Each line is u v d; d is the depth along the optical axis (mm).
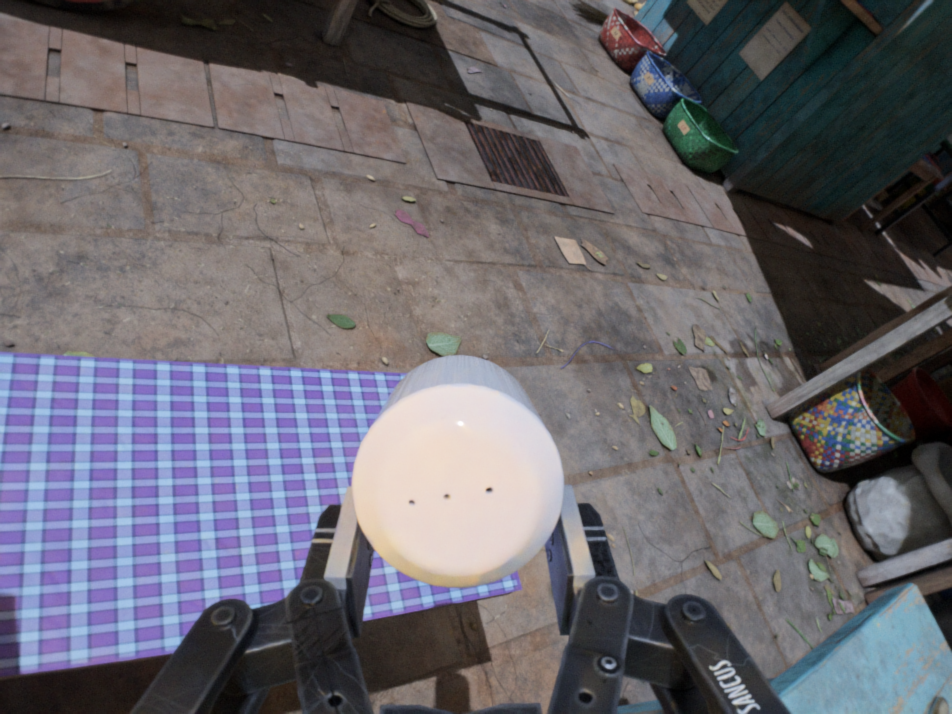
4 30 1118
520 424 146
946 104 2767
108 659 370
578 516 157
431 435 141
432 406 144
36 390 434
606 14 3351
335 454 540
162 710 104
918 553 1524
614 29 2976
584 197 2000
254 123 1357
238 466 487
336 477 529
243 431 506
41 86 1096
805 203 3219
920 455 1634
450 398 145
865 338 2143
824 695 280
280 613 132
